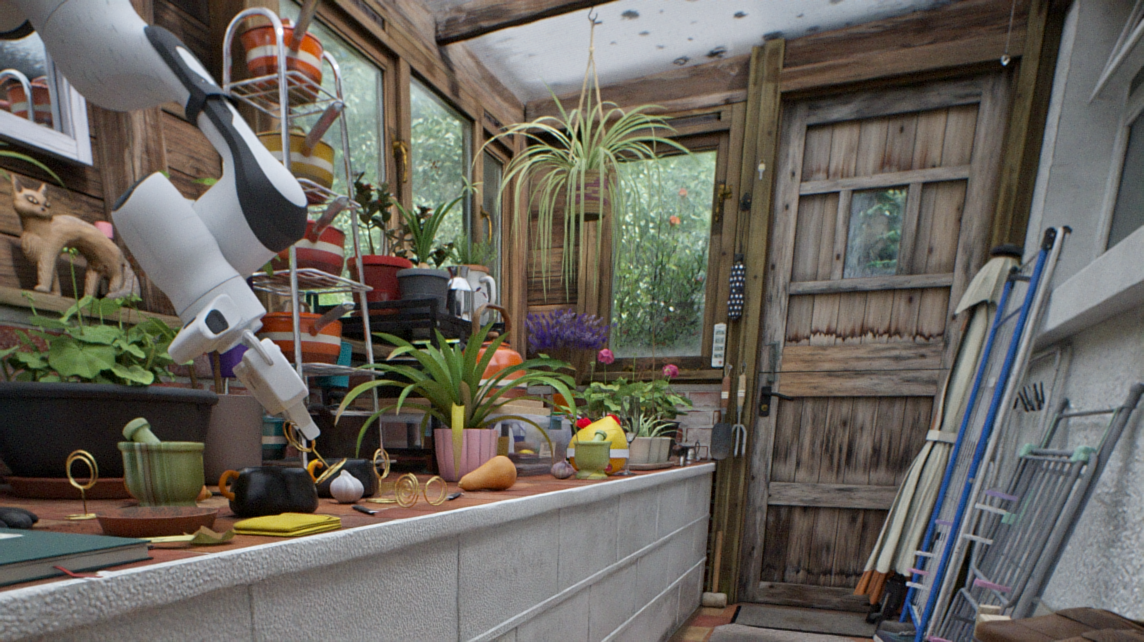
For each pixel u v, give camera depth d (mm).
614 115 3136
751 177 2973
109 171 1631
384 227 2089
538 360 1704
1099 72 2341
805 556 3295
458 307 2098
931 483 2642
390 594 1008
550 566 1563
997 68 2620
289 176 891
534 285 3475
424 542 1078
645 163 2363
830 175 2927
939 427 2652
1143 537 1317
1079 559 1648
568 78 3086
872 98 2797
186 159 1845
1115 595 1415
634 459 2453
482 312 2229
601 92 3152
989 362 2423
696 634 2881
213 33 1858
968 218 2770
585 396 2738
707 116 3008
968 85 2680
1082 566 1631
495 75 3026
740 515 3280
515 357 2059
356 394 1598
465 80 2800
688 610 3163
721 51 2903
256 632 776
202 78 860
